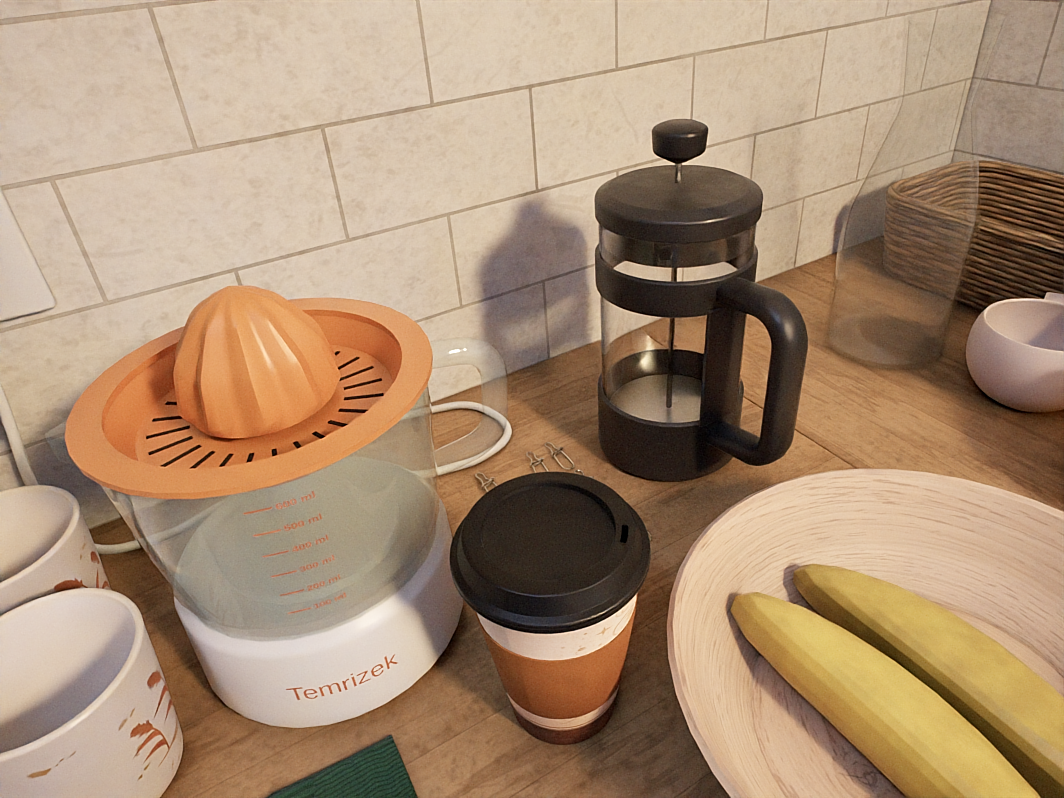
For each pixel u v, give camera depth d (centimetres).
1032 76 71.8
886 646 34.5
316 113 44.6
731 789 26.3
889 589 35.9
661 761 33.5
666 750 33.9
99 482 26.9
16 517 39.9
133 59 38.7
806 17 61.2
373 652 33.9
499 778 33.4
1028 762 29.6
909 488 39.7
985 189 75.0
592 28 51.6
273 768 34.4
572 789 32.7
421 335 34.3
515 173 53.7
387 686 35.3
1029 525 37.3
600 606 27.7
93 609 33.3
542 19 49.4
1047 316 55.2
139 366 33.7
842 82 66.9
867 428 52.8
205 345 28.8
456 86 48.4
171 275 44.6
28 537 40.5
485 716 36.0
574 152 55.5
